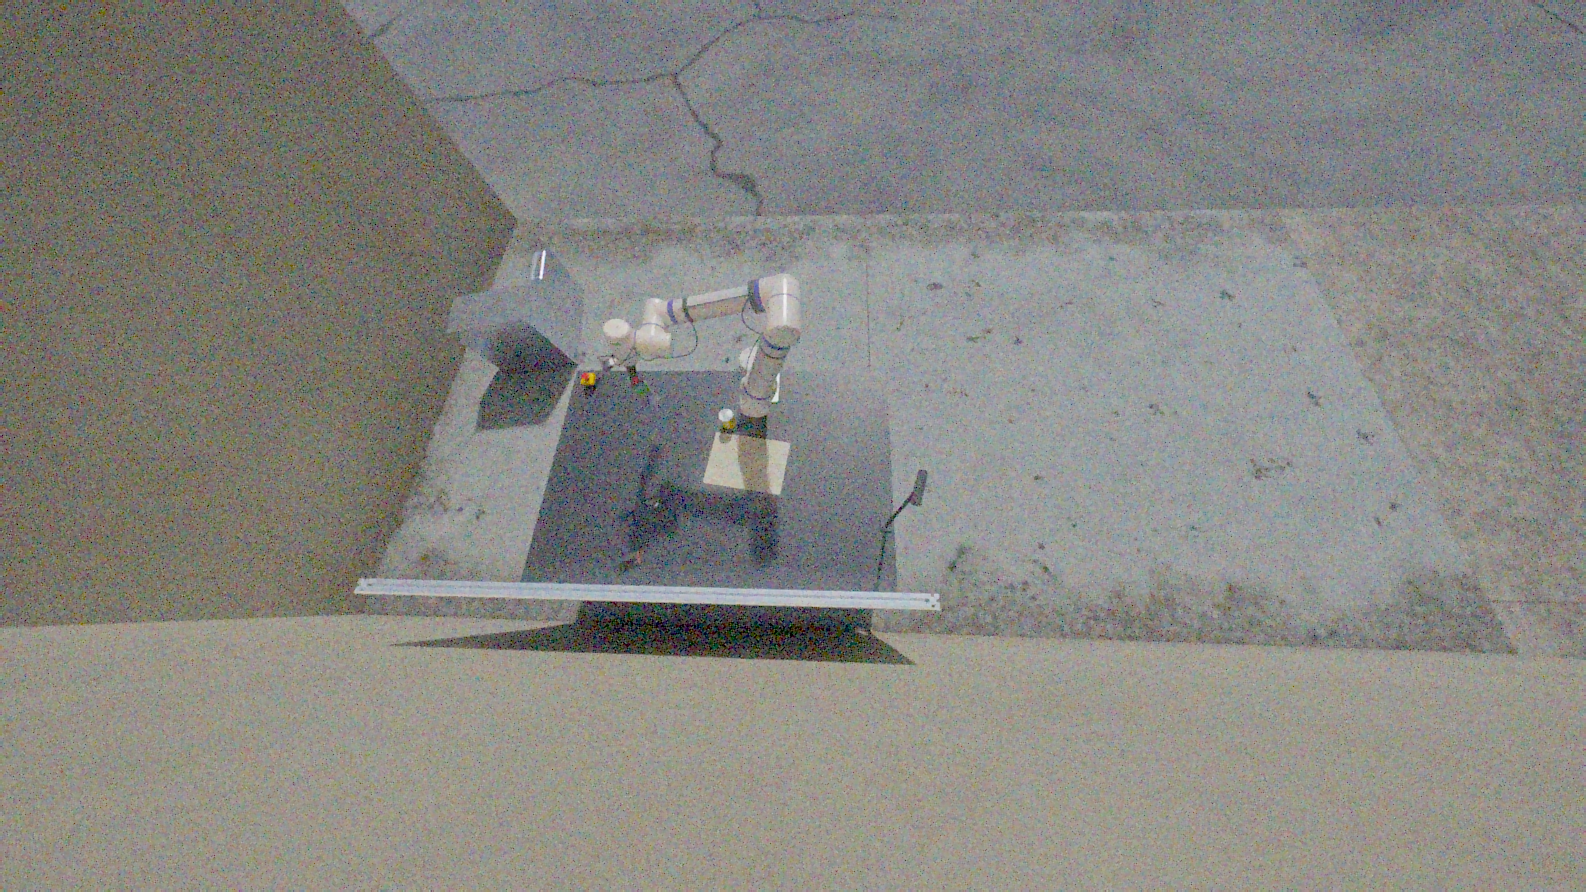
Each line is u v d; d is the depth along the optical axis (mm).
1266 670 1415
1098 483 2812
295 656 1127
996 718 733
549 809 387
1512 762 590
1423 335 3131
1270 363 3096
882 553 1926
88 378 1687
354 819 361
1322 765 556
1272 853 351
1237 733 688
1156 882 310
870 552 1930
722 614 2600
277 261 2260
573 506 2071
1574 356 3018
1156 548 2642
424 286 3084
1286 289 3336
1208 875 320
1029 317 3336
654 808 394
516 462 3044
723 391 2282
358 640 1476
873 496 2029
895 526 2760
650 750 537
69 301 1642
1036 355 3203
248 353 2152
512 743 547
